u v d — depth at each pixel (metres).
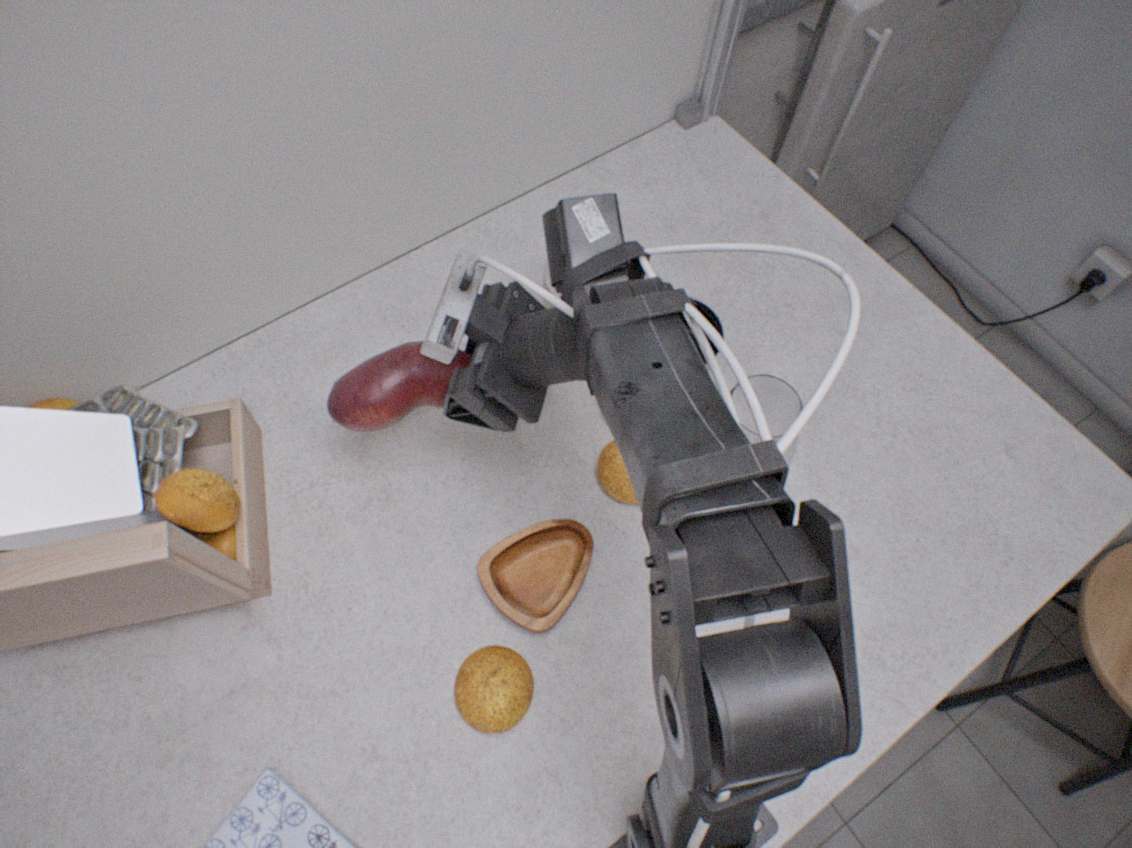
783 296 0.941
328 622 0.739
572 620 0.746
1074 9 1.464
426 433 0.839
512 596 0.749
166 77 0.617
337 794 0.668
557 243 0.579
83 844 0.644
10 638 0.622
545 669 0.723
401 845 0.650
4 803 0.657
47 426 0.656
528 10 0.788
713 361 0.456
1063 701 1.504
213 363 0.875
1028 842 1.384
